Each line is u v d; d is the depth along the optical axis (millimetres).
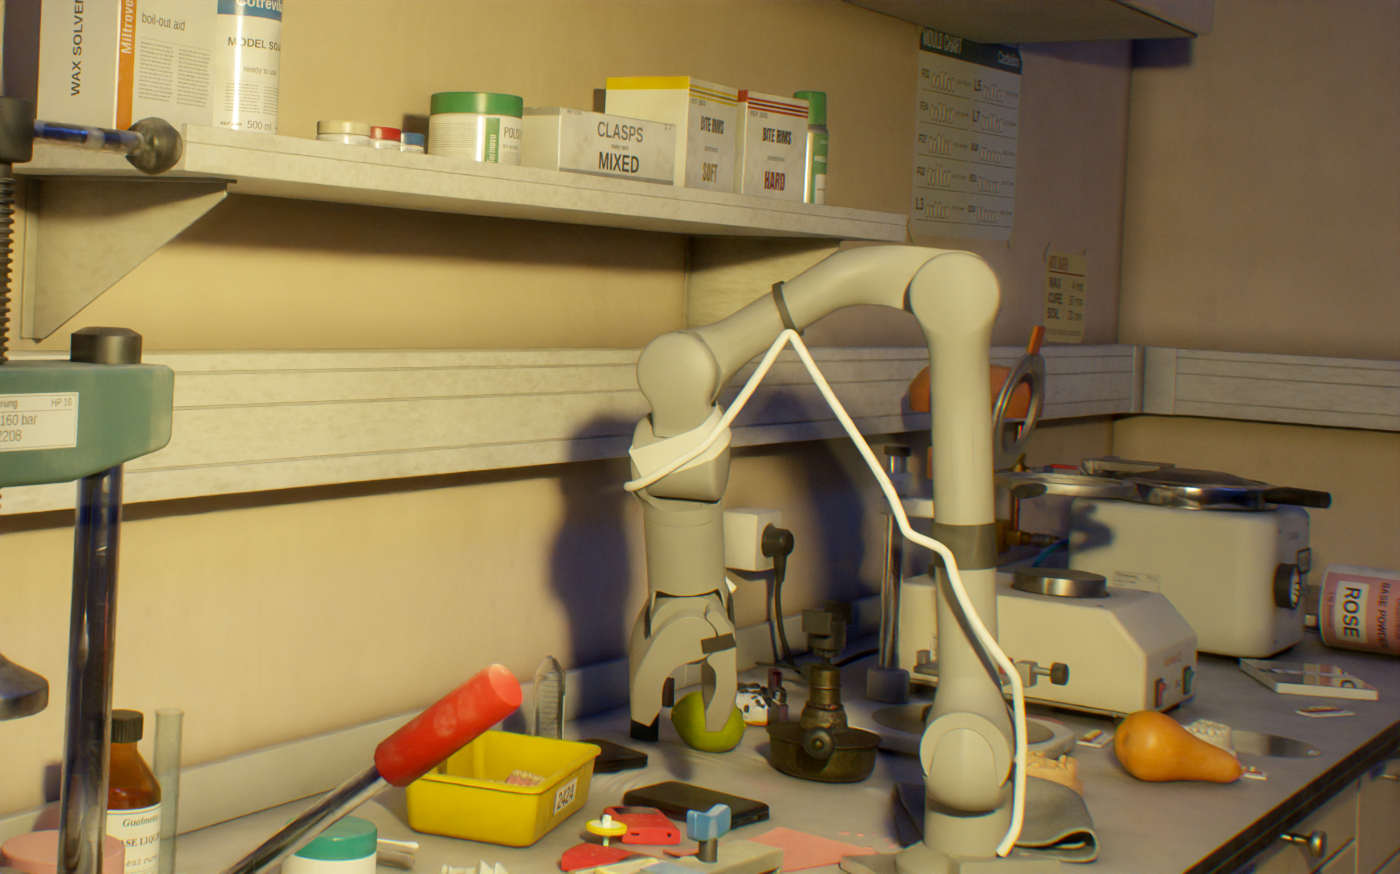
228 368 1663
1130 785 2057
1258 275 3651
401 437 1863
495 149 1792
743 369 2422
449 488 2040
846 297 1685
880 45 2860
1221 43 3696
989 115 3207
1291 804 2049
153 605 1693
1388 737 2420
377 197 1692
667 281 2391
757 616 2617
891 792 1971
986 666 1639
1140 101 3769
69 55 1447
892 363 2783
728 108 2181
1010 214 3301
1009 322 3322
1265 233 3647
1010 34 3027
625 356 2192
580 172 1890
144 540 1680
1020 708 1608
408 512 1984
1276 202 3638
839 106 2759
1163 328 3737
